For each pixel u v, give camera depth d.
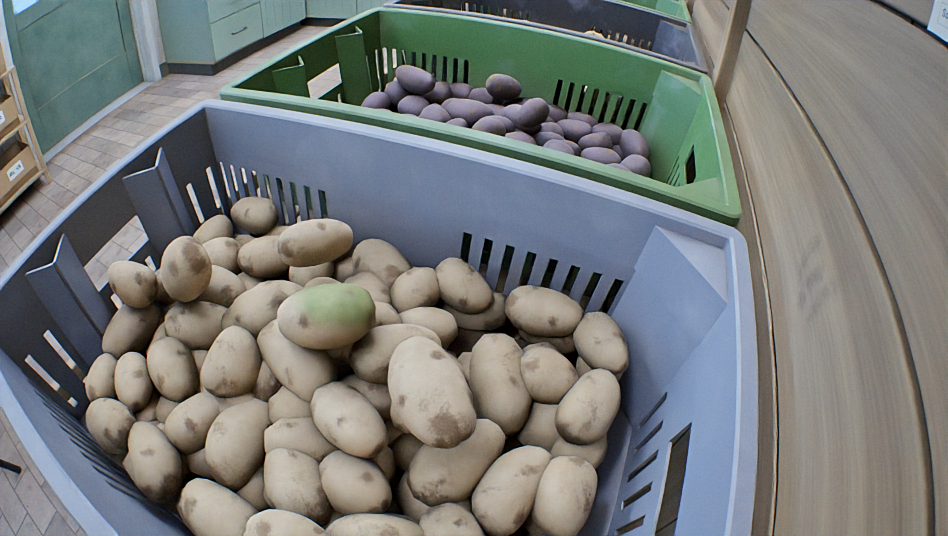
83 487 0.167
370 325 0.319
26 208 1.517
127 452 0.284
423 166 0.407
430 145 0.397
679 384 0.336
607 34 1.054
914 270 0.141
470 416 0.262
